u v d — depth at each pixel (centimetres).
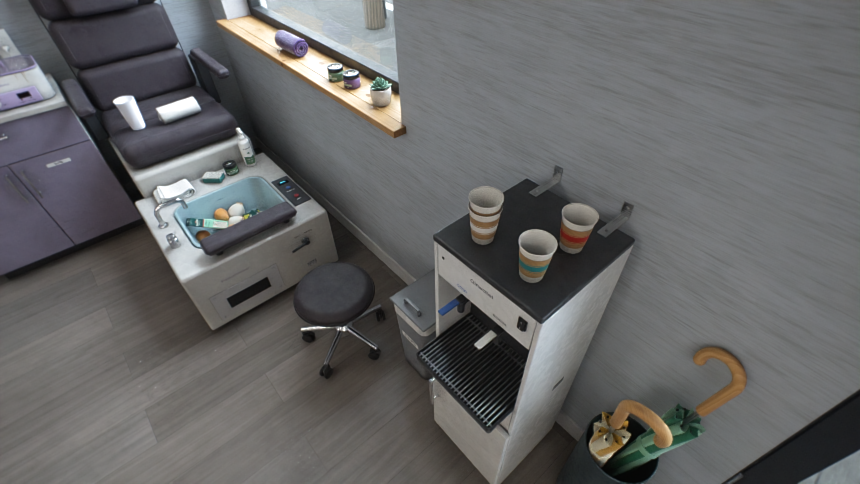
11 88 190.8
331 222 260.6
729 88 72.0
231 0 241.3
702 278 92.7
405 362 191.2
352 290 173.0
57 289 224.3
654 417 84.1
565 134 102.3
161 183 215.7
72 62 213.3
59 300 219.0
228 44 265.4
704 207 85.0
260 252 193.2
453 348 120.8
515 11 96.7
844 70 60.3
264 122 285.6
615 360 127.6
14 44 211.1
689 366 107.1
